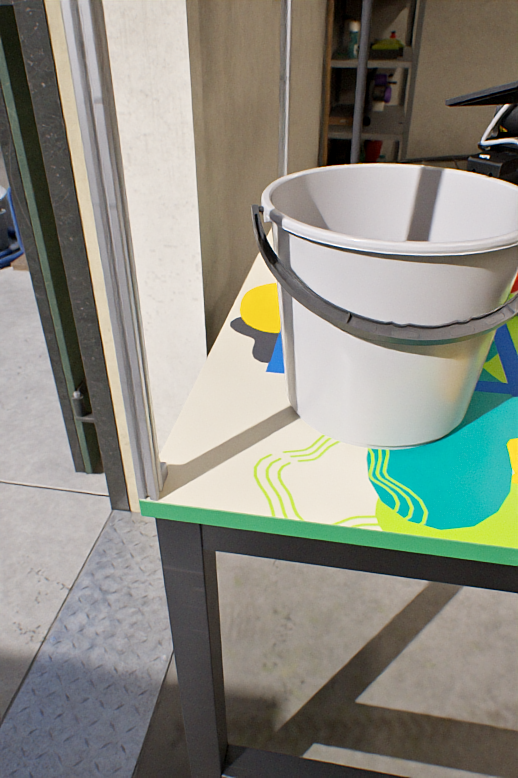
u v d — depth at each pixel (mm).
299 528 568
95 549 1561
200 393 740
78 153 1144
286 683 1261
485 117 4423
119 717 1199
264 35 1647
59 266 1474
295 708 1216
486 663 1298
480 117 4429
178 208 1168
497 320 546
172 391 1420
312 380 630
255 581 1480
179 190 1148
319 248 531
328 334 578
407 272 509
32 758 1135
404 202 724
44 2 1011
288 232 556
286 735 1172
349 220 735
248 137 1568
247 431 676
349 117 4005
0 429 1998
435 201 709
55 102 1095
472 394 667
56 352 1552
